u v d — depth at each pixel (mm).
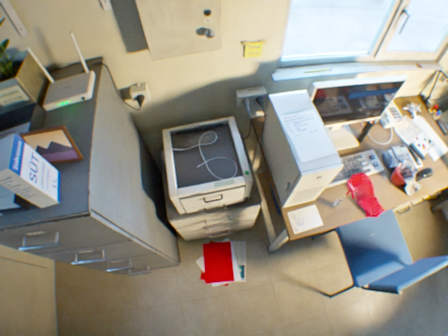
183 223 1334
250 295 1612
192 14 711
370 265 1247
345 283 1623
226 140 1214
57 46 745
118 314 1530
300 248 1765
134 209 942
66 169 609
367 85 988
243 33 910
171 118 1267
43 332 1223
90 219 588
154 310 1556
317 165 845
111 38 793
